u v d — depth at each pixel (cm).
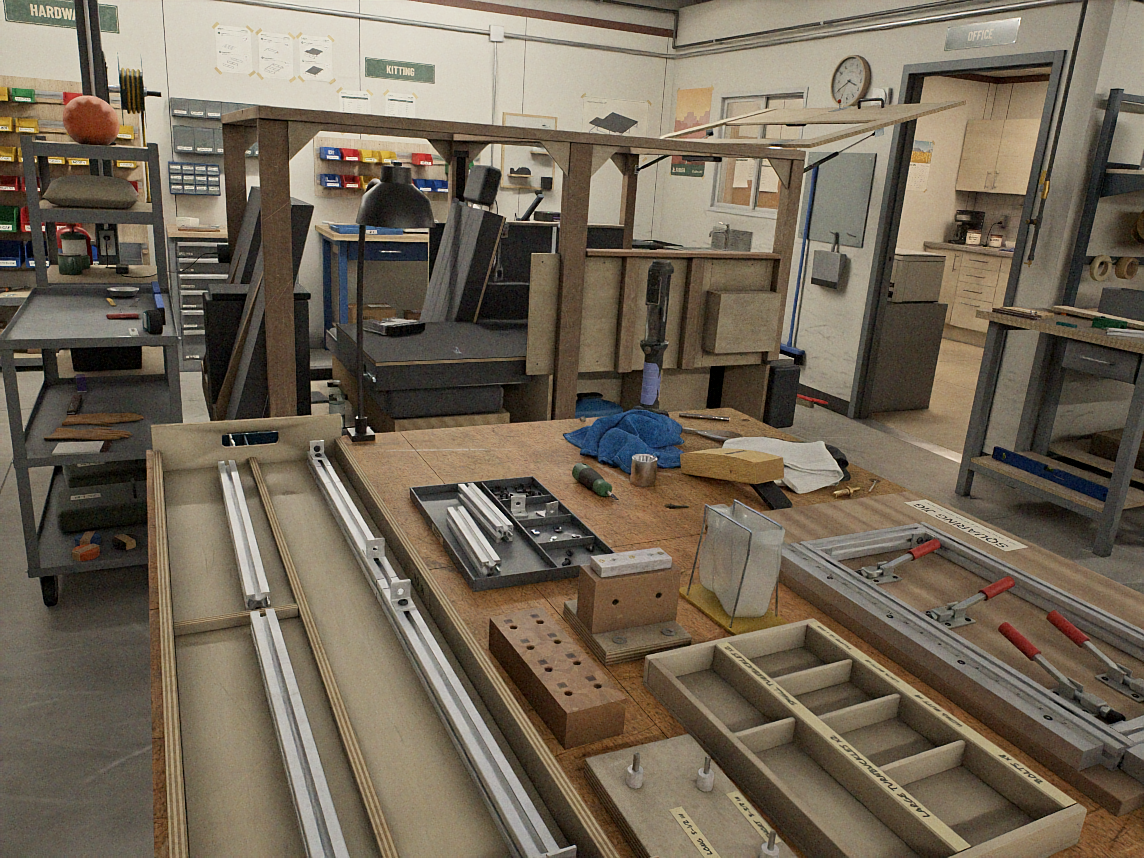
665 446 171.7
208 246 538.6
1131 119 411.0
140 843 183.3
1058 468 409.5
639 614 100.1
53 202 336.2
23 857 177.9
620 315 342.8
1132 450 348.1
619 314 343.4
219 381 341.6
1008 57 432.0
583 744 82.3
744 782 77.3
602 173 702.6
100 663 244.7
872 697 91.7
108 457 262.1
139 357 367.1
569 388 340.5
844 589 108.3
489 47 635.9
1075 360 366.2
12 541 313.4
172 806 65.2
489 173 401.9
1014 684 89.4
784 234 363.0
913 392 576.5
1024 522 394.8
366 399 366.0
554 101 668.3
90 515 293.2
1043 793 74.5
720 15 642.6
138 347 365.6
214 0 554.3
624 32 676.4
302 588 103.2
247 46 569.3
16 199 538.2
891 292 553.2
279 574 108.7
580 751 81.4
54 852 179.6
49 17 520.5
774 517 135.7
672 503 143.6
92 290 333.3
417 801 72.1
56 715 221.7
